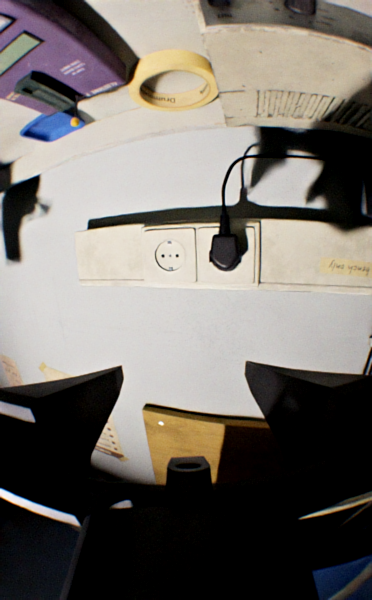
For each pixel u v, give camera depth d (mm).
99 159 318
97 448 548
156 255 289
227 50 79
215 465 398
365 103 89
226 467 391
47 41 66
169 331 360
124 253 313
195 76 173
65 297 414
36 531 692
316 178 233
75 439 73
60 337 451
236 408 361
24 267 437
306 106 131
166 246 282
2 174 350
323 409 57
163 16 78
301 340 296
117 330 393
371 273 212
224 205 226
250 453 361
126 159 306
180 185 294
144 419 414
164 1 60
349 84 76
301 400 70
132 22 83
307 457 59
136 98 190
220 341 337
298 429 69
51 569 428
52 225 381
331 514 178
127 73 160
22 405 53
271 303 298
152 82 183
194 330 346
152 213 317
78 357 449
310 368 301
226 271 265
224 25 58
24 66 84
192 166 281
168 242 278
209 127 233
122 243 310
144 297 358
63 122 241
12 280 464
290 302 289
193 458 52
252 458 363
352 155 202
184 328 350
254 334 318
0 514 659
